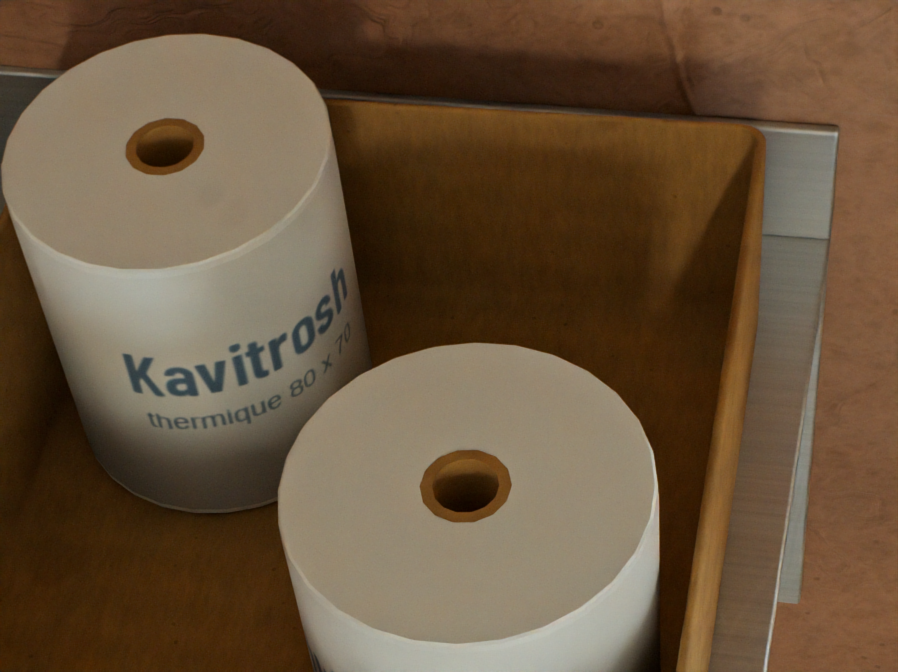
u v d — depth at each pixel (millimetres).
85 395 489
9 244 489
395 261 535
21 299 499
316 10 516
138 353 462
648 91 515
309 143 455
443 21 510
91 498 515
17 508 510
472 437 408
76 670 488
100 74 473
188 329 454
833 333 569
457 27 511
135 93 469
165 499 505
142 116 465
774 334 524
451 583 391
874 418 593
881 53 492
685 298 526
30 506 514
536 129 490
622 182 498
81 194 454
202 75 470
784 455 504
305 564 396
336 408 415
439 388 416
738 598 484
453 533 397
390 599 390
